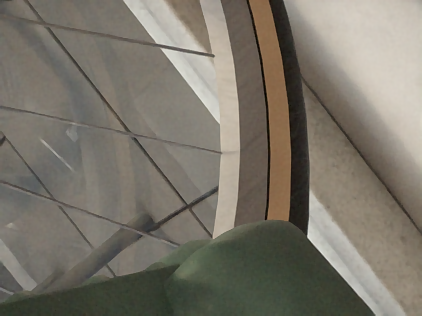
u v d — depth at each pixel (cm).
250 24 45.5
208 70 56.9
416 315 57.3
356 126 58.7
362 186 58.8
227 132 43.3
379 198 59.1
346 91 57.5
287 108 44.1
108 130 41.3
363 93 56.5
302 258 6.2
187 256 6.5
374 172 59.9
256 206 41.8
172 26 56.9
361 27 53.5
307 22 56.4
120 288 5.6
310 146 57.8
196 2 57.2
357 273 58.2
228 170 42.5
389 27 52.0
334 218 56.8
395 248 58.3
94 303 5.2
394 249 58.3
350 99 57.7
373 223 58.1
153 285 5.9
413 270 58.4
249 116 43.5
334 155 58.5
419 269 58.7
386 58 53.5
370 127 57.9
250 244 6.0
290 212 42.0
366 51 54.3
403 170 58.0
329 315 5.9
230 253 5.9
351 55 55.4
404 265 58.2
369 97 56.4
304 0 55.5
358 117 58.1
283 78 44.6
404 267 58.2
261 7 45.8
